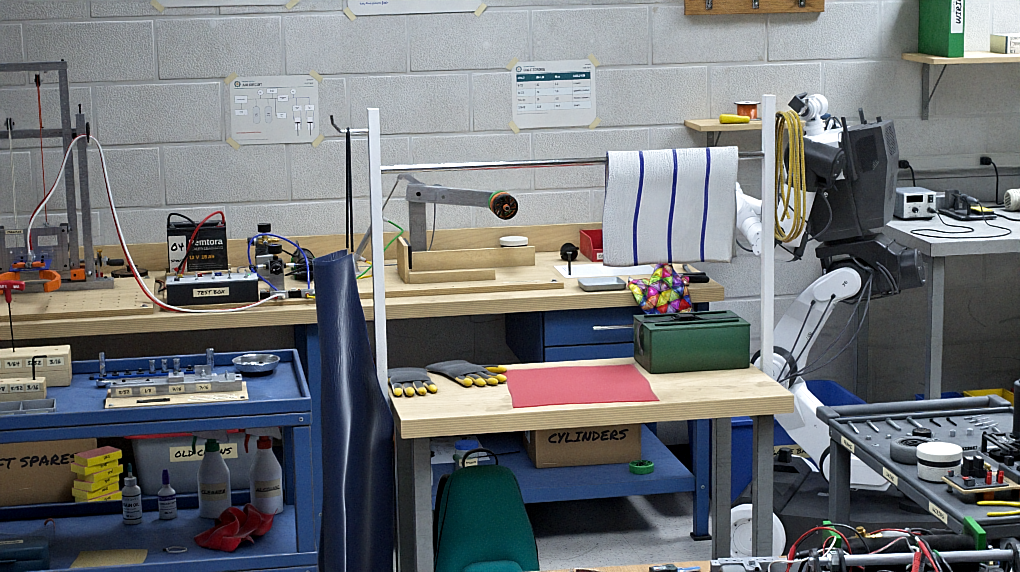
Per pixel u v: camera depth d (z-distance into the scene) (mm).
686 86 6087
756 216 5331
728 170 4274
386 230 5997
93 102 5755
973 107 6282
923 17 6133
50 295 5391
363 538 4326
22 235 5790
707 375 4368
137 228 5851
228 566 3896
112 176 5807
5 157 5736
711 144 6131
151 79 5773
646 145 6100
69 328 5119
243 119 5845
